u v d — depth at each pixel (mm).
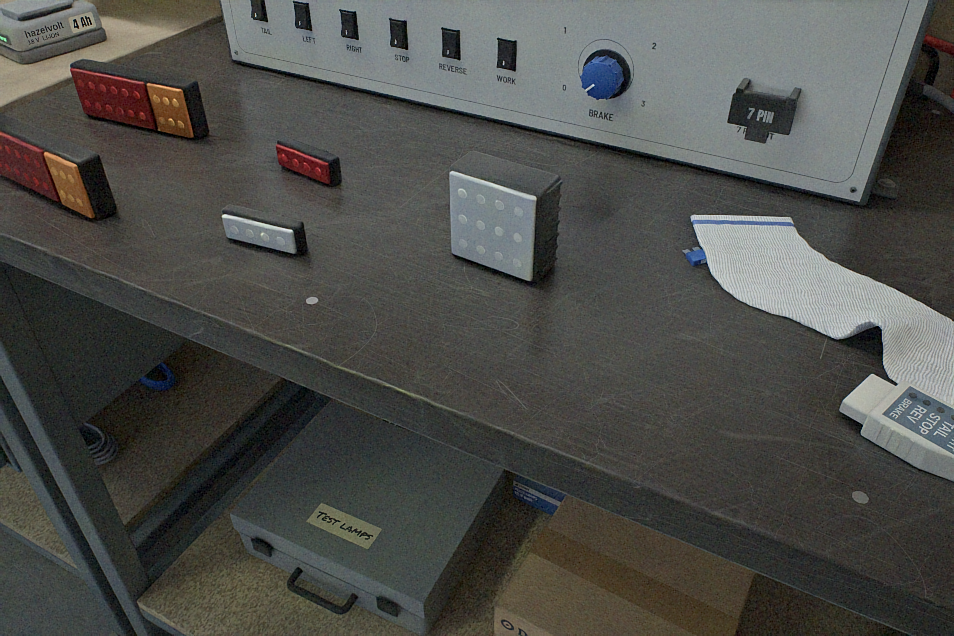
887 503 431
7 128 675
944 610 385
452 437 501
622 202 684
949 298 576
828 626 1152
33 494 1344
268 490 1226
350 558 1130
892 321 512
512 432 473
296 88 882
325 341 539
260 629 1151
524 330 548
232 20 902
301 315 561
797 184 691
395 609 1103
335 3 820
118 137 786
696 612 1007
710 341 538
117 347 1205
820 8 605
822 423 478
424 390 501
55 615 1377
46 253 627
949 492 436
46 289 1063
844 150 656
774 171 695
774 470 449
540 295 579
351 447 1295
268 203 684
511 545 1264
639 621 998
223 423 1475
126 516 1308
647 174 724
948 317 558
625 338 541
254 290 585
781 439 468
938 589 389
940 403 464
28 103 853
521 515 1310
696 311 564
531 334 544
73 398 1159
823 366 518
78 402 1169
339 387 531
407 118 819
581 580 1045
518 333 545
